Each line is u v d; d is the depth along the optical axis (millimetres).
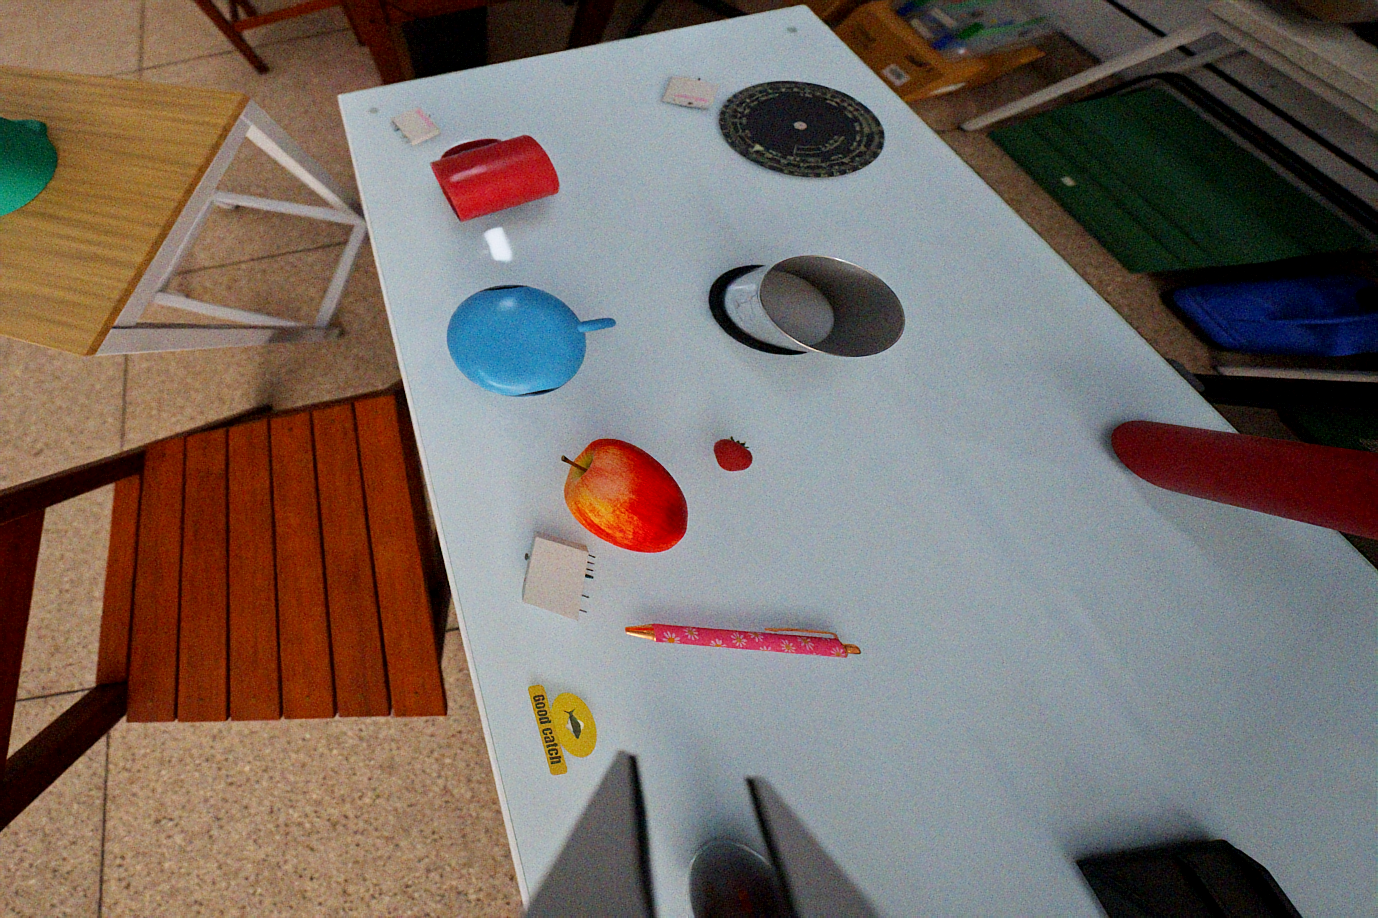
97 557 986
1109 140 991
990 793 271
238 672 551
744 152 472
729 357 392
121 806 808
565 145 507
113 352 455
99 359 1188
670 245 442
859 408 365
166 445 678
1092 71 956
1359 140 862
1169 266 960
